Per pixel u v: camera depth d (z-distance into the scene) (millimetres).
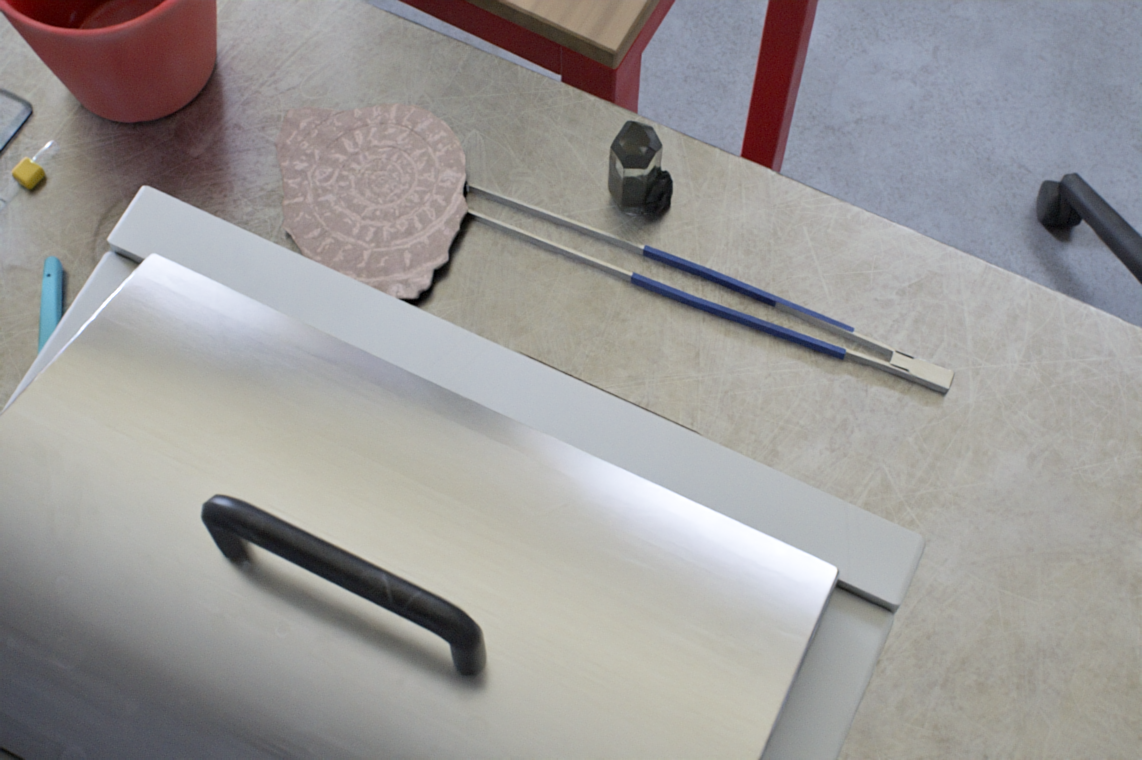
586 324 771
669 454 546
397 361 560
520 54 905
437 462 525
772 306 775
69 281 779
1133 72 1918
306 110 812
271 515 459
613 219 794
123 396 523
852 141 1876
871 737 693
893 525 537
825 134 1880
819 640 526
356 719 482
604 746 471
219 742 487
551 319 772
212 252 577
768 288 779
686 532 522
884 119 1888
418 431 532
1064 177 1794
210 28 786
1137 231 1830
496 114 818
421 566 498
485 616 490
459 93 823
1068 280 1805
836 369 762
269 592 490
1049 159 1868
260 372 539
